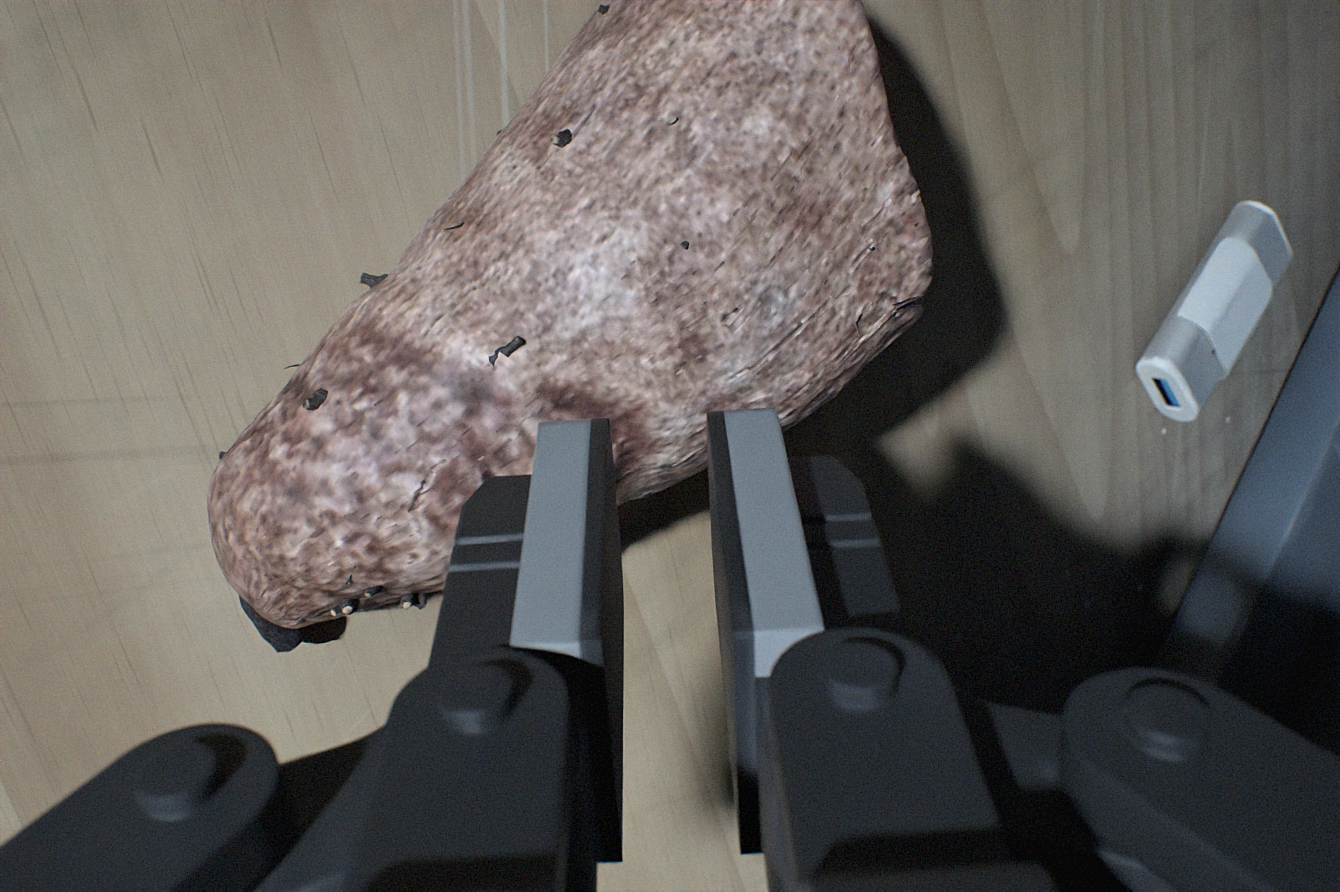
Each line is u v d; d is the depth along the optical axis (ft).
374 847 0.243
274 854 0.260
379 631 0.690
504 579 0.346
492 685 0.274
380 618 0.688
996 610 1.008
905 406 0.903
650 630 0.802
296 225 0.622
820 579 0.337
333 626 0.673
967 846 0.234
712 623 0.832
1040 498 1.016
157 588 0.615
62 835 0.250
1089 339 1.015
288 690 0.665
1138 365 1.048
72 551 0.589
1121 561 1.100
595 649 0.300
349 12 0.618
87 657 0.601
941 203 0.886
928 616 0.960
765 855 0.308
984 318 0.936
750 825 0.329
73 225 0.563
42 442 0.572
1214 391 1.138
